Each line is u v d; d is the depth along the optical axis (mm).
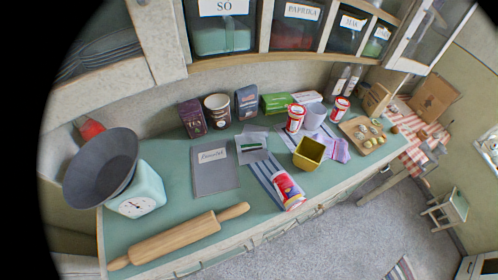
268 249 1165
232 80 525
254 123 621
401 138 787
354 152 643
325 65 668
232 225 416
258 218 440
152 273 300
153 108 430
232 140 560
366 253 1267
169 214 388
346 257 1226
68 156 240
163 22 116
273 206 467
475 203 1170
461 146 1194
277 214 457
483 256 1050
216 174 478
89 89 113
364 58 356
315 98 707
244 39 208
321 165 575
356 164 611
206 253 364
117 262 254
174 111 491
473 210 1200
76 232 576
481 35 655
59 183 199
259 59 247
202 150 511
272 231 688
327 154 602
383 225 1438
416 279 1173
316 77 714
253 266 1078
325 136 655
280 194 445
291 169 543
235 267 1047
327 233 1313
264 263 1104
